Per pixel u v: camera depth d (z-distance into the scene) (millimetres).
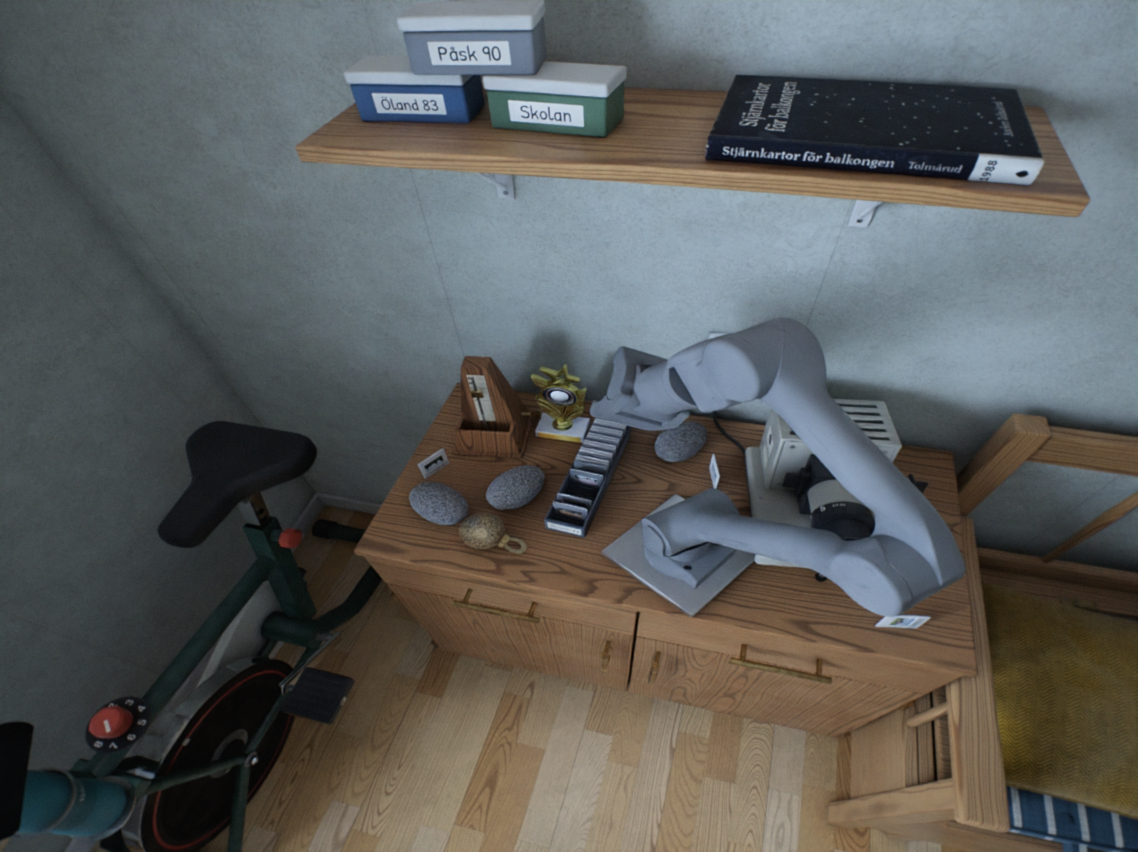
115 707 955
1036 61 579
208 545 1523
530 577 927
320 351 1273
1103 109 598
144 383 1251
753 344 500
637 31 640
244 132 862
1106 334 808
